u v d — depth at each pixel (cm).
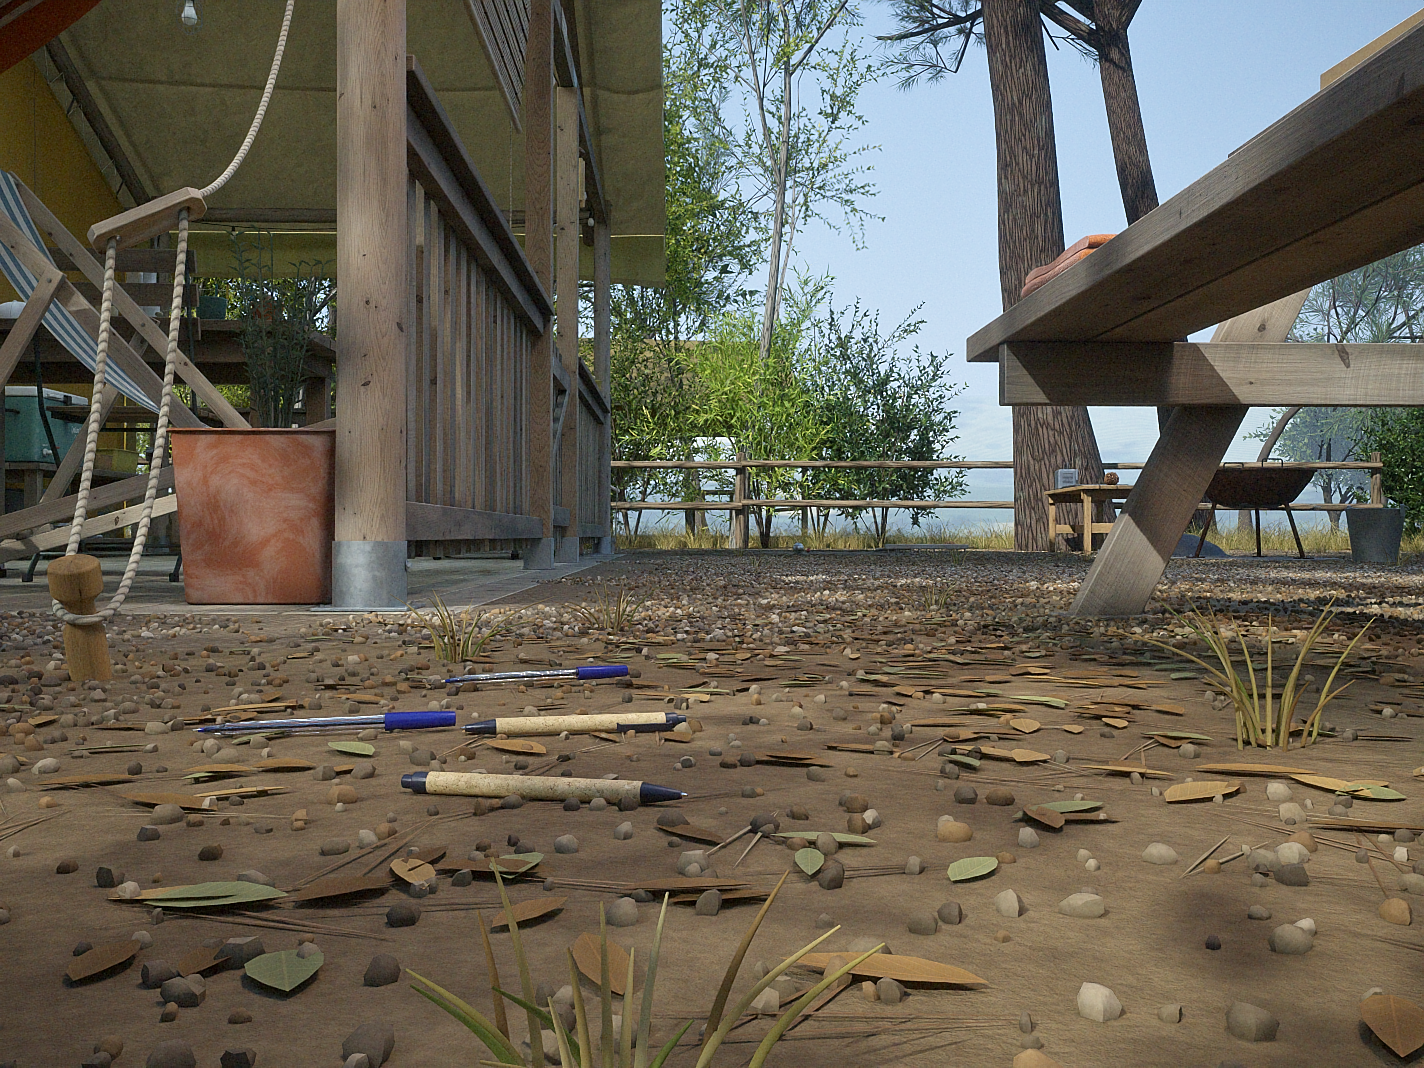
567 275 589.0
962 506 1124.0
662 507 1118.1
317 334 414.4
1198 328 180.2
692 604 229.9
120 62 739.3
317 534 227.5
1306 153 98.7
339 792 60.3
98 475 679.1
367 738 79.0
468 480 334.3
